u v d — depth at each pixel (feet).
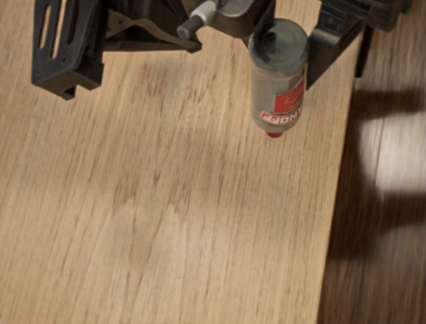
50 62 1.741
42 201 2.418
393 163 5.038
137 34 1.964
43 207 2.412
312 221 2.372
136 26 1.969
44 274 2.353
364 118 5.132
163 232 2.377
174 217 2.390
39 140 2.475
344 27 1.955
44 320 2.314
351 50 2.528
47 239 2.383
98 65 1.745
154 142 2.461
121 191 2.419
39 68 1.763
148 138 2.465
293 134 2.453
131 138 2.467
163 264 2.350
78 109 2.501
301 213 2.380
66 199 2.417
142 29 1.976
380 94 5.176
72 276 2.348
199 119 2.478
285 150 2.439
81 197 2.417
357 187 5.001
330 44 1.967
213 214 2.388
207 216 2.387
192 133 2.465
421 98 5.158
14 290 2.342
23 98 2.518
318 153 2.433
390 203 4.964
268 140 2.450
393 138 5.086
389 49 5.266
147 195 2.412
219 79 2.514
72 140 2.472
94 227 2.389
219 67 2.526
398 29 5.305
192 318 2.301
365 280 4.831
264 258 2.345
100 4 1.785
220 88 2.505
